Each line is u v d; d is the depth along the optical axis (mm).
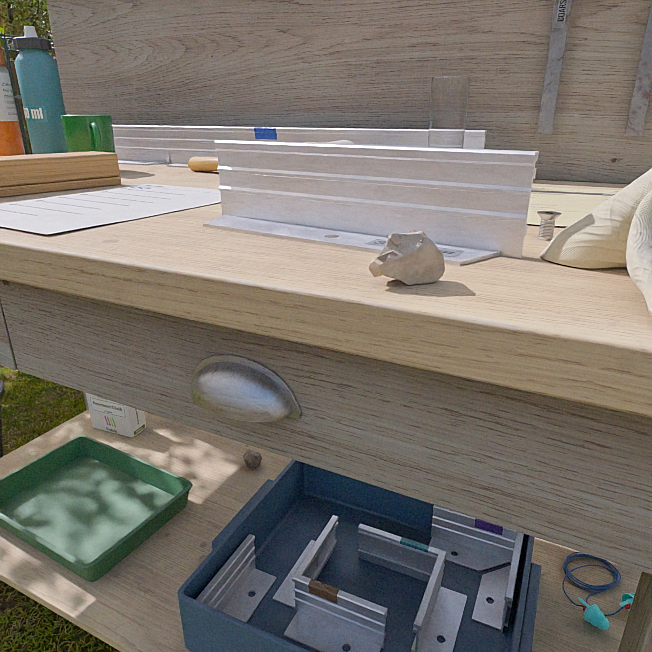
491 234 399
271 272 357
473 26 826
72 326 487
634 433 288
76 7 1163
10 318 529
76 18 1173
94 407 1333
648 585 346
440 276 332
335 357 363
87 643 1027
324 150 451
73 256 407
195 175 911
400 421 356
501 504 342
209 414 441
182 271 362
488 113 858
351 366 359
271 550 973
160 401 465
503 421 321
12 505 1089
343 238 441
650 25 708
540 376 271
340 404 374
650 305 272
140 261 383
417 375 338
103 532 1019
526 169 371
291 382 388
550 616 855
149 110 1167
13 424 1755
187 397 447
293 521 1042
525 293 316
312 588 811
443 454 349
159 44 1098
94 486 1145
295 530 1019
